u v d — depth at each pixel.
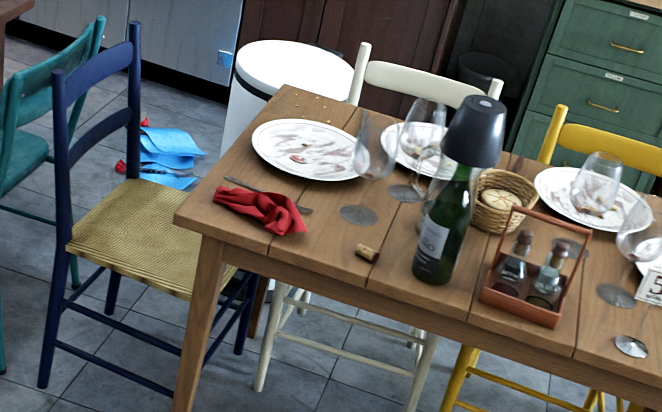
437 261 1.926
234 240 1.980
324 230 2.046
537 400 2.943
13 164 2.560
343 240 2.030
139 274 2.307
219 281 2.123
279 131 2.337
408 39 3.734
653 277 1.843
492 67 4.242
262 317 3.002
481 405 2.872
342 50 3.823
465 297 1.948
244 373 2.780
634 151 2.554
